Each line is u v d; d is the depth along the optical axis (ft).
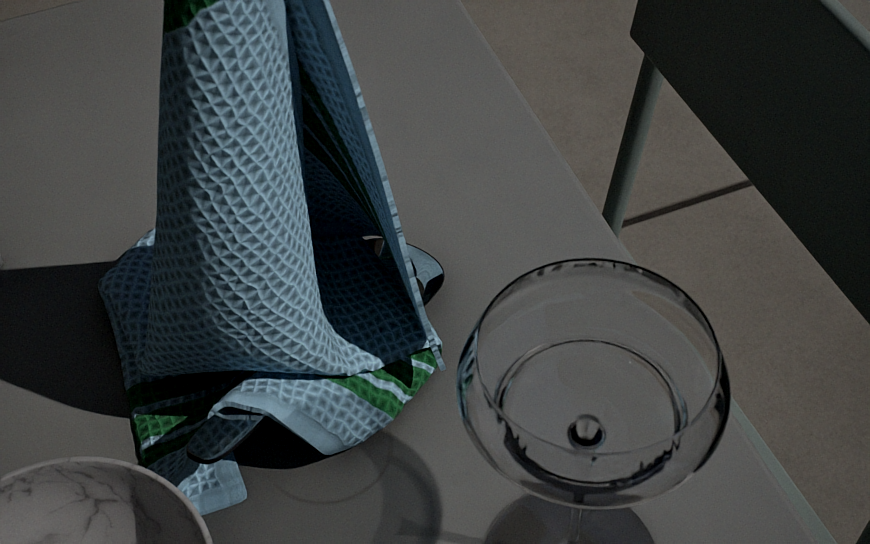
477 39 2.893
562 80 6.409
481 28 6.653
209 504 2.168
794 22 2.669
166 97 1.788
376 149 1.912
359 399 2.194
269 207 1.900
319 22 1.791
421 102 2.771
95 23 2.939
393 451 2.240
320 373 2.137
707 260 5.691
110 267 2.499
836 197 2.684
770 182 2.873
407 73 2.827
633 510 2.166
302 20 1.809
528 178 2.632
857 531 4.875
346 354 2.198
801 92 2.703
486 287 2.460
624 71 6.445
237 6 1.689
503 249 2.517
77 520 2.046
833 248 2.732
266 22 1.748
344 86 1.858
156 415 2.265
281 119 1.864
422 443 2.250
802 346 5.402
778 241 5.755
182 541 1.994
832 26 2.569
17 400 2.313
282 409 2.094
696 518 2.155
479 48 2.875
